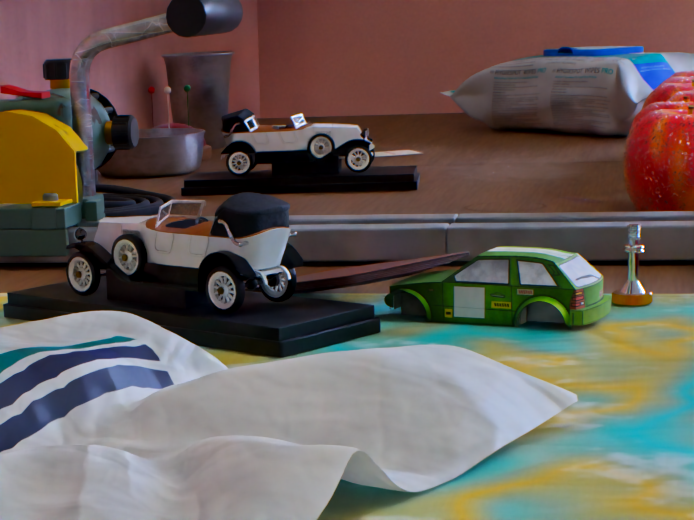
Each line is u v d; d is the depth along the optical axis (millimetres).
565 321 745
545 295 749
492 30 2163
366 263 956
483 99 1802
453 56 2184
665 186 1003
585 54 1700
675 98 1183
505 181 1340
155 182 1458
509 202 1209
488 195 1256
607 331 743
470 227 933
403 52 2200
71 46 1546
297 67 2242
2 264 1016
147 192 1317
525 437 575
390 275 782
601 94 1652
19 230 997
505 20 2155
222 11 1002
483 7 2159
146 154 1479
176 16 972
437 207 1201
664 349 701
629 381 648
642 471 529
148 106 1782
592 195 1226
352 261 958
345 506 508
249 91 2210
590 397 626
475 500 507
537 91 1724
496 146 1636
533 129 1759
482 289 764
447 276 787
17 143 1009
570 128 1702
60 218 988
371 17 2200
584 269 760
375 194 1296
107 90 1650
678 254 906
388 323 784
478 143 1677
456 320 774
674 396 622
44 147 1005
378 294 861
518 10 2148
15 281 964
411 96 2212
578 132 1701
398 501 510
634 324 755
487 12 2159
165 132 1567
